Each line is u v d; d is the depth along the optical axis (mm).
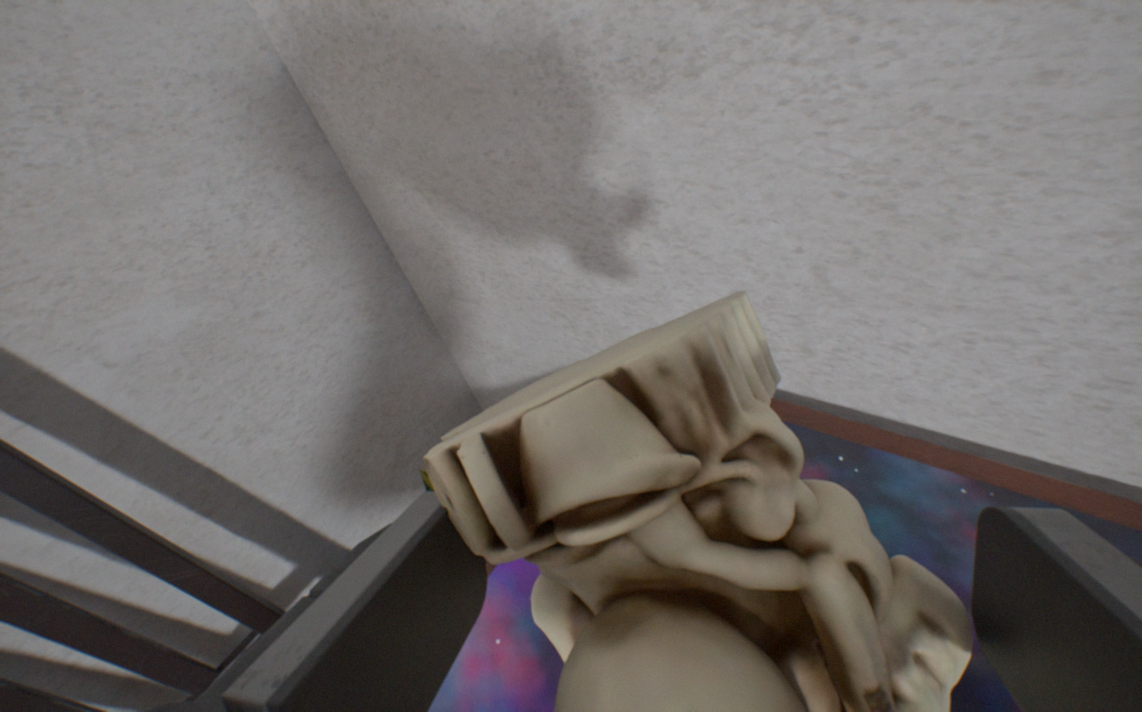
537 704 324
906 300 360
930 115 279
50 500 476
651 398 55
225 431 668
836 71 291
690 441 55
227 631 732
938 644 59
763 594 63
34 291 493
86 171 504
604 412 50
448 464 59
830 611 53
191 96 559
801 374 469
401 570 57
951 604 60
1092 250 278
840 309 397
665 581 59
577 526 50
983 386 371
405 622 58
